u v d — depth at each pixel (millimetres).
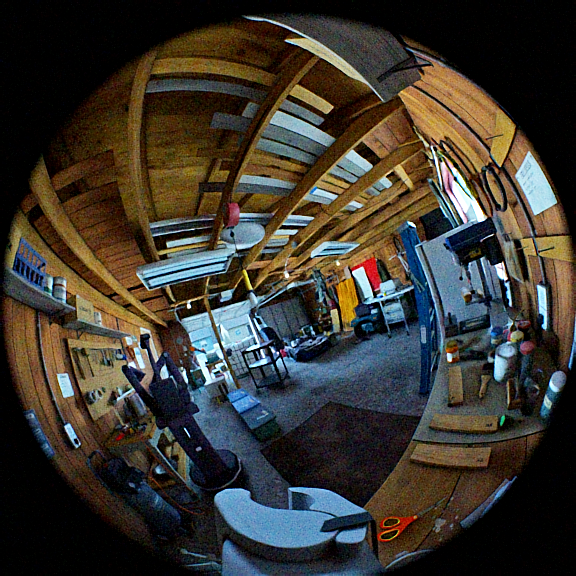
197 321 4980
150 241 1137
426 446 248
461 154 319
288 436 1642
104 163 302
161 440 1336
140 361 2365
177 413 944
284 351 6081
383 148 1064
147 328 3595
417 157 1156
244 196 2346
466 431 186
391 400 1556
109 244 922
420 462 213
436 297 1058
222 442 1731
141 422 962
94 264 852
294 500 66
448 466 133
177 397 1005
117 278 1443
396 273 4774
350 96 541
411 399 1366
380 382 2063
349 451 1088
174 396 991
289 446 1443
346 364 3291
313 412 2038
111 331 1295
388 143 982
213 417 2604
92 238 692
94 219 576
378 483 594
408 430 976
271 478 982
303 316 8675
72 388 374
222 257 2101
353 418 1572
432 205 2679
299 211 3494
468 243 546
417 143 837
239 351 5159
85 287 969
